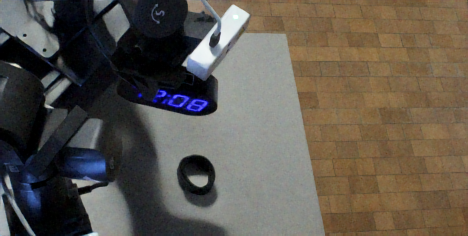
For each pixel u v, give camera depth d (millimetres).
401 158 2170
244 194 1166
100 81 1209
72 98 1183
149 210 1119
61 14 1166
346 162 2122
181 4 737
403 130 2220
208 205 1144
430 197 2126
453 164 2200
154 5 726
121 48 857
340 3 2411
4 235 1053
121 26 1214
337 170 2103
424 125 2246
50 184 785
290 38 2296
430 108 2283
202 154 1185
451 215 2112
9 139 694
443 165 2190
